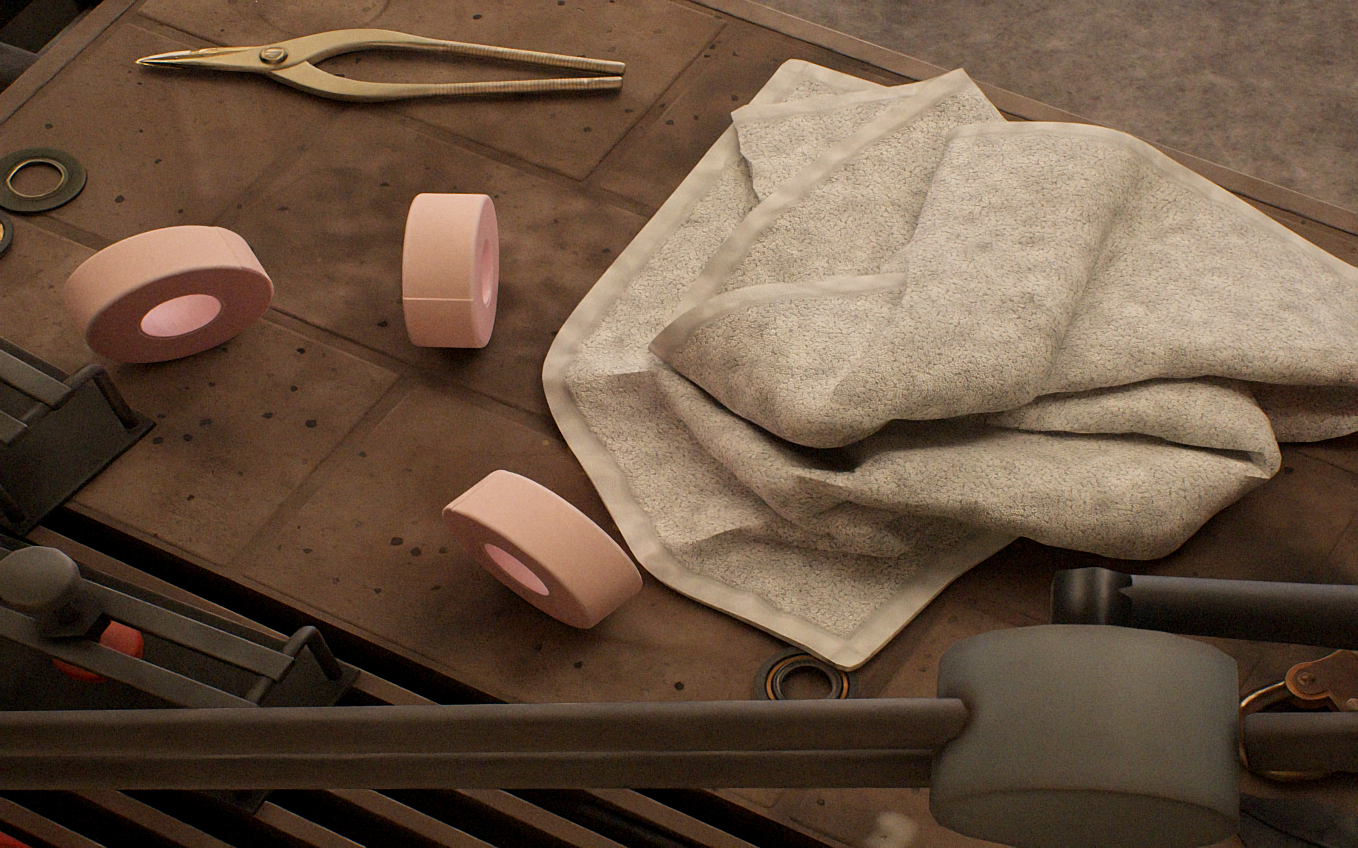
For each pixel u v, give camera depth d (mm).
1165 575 843
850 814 798
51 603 735
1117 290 866
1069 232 857
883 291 839
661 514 853
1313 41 2200
